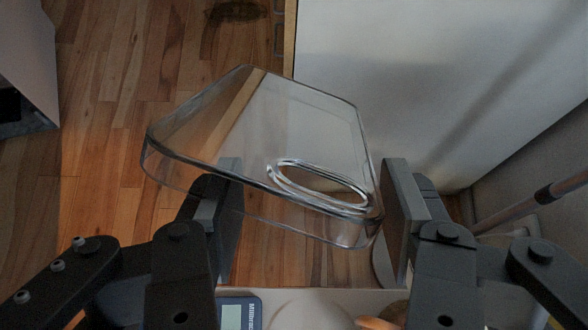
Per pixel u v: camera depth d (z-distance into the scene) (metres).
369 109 0.796
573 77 0.685
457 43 0.609
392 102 0.770
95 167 1.266
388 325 0.350
